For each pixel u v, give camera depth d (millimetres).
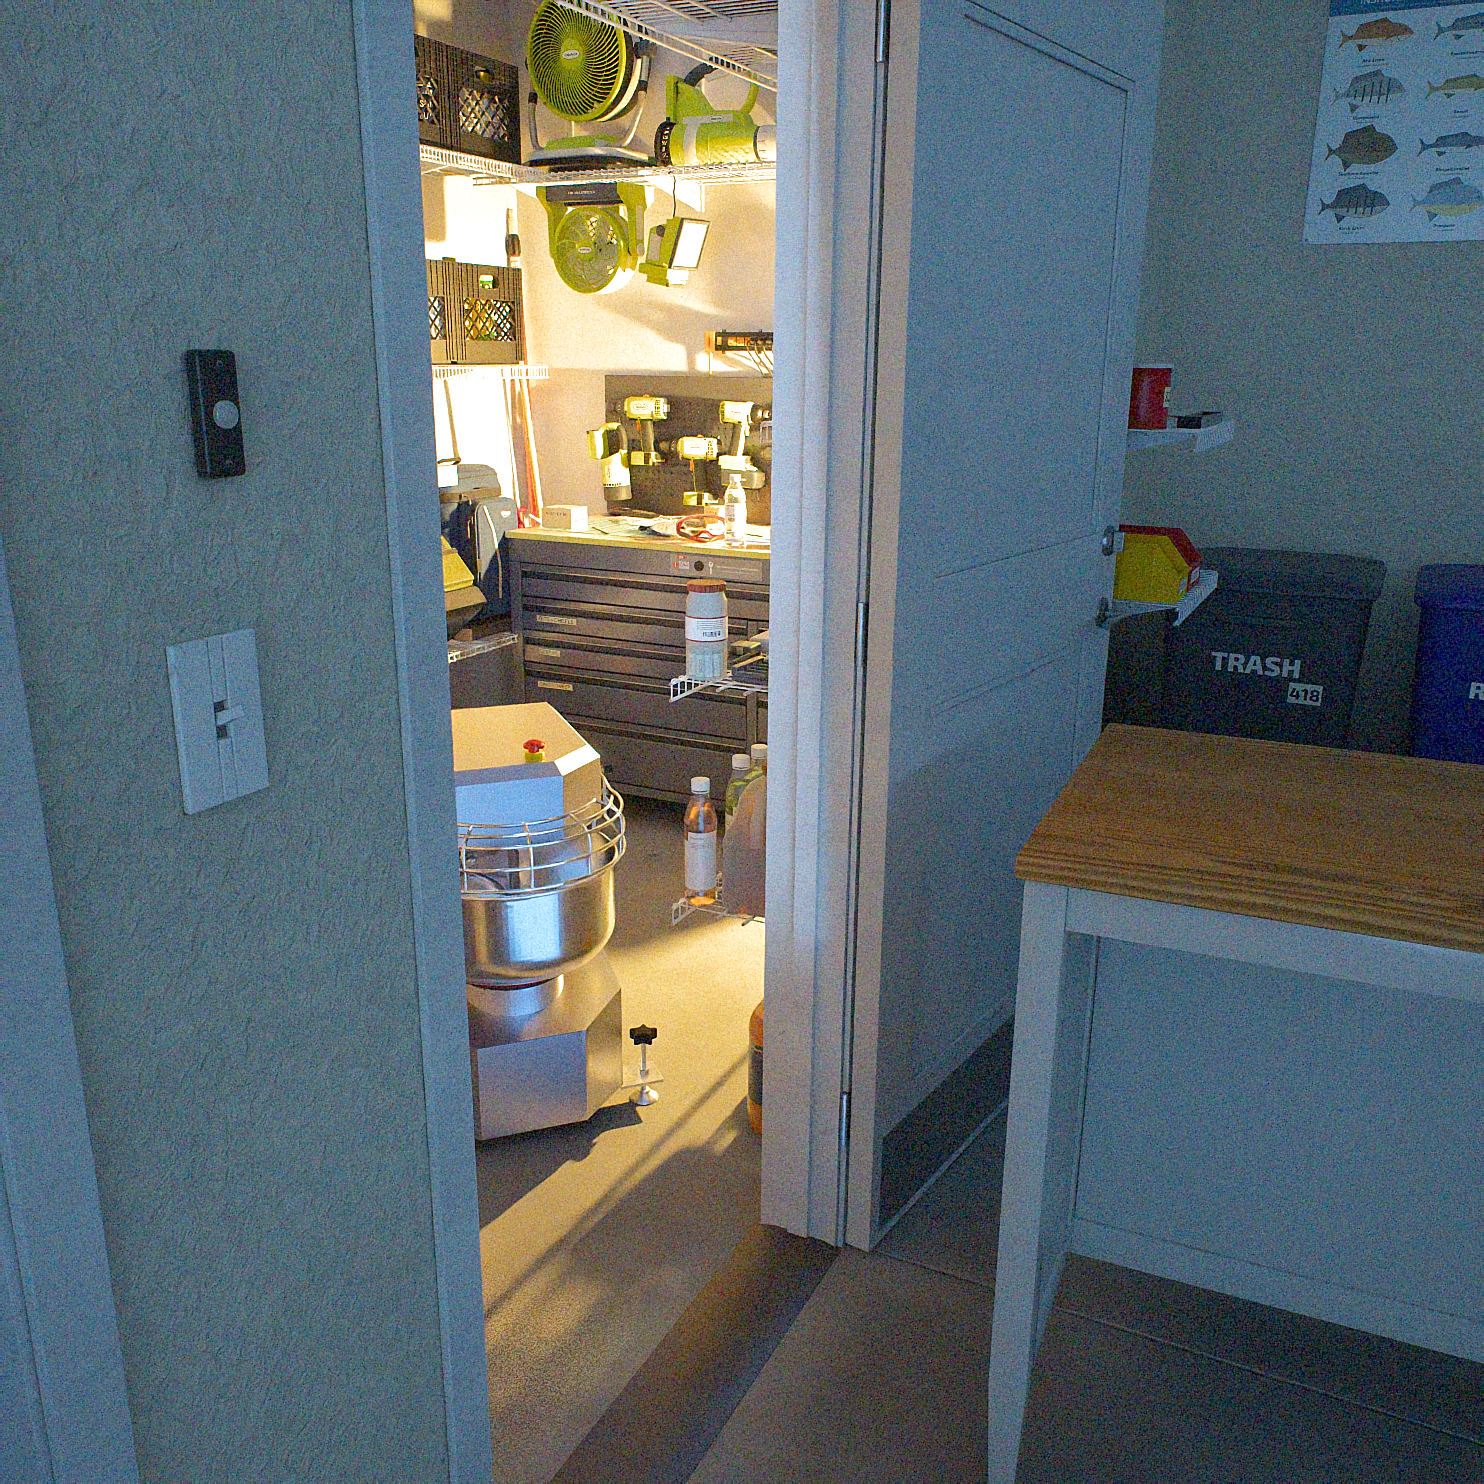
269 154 880
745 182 4164
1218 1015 1779
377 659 1038
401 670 1055
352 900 1049
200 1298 962
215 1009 937
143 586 837
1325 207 3501
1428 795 1722
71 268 765
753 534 4090
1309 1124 1766
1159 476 3857
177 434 844
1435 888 1420
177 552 856
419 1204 1182
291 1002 1004
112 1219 882
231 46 842
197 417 847
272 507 922
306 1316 1067
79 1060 842
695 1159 2481
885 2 1702
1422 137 3369
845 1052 2139
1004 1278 1659
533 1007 2475
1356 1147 1749
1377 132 3409
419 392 1024
